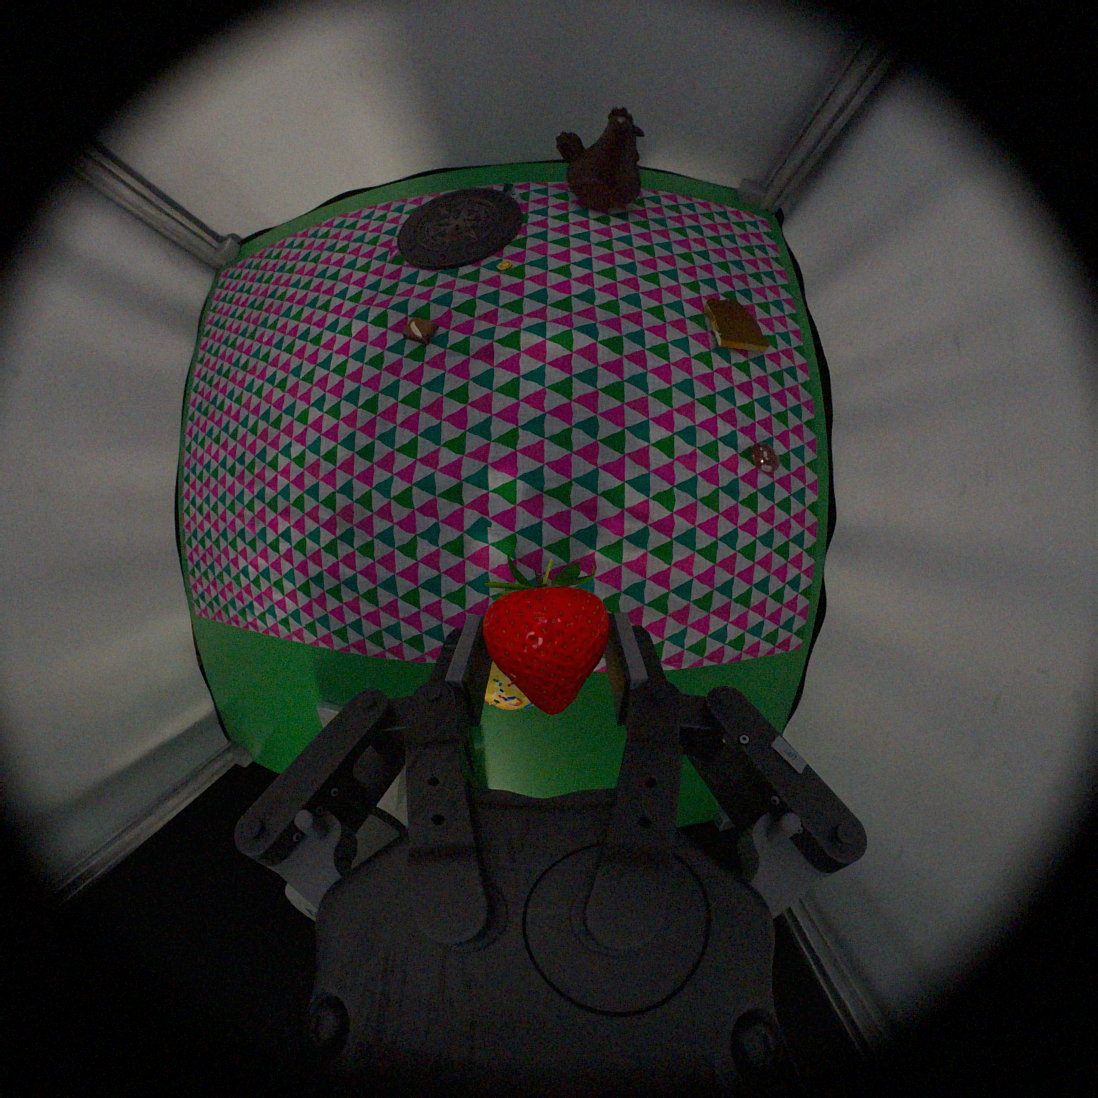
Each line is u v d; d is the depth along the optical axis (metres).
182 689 0.296
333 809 0.055
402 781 0.284
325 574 0.311
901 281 0.125
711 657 0.310
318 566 0.310
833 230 0.171
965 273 0.075
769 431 0.280
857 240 0.149
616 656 0.102
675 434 0.285
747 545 0.295
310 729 0.342
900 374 0.163
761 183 0.209
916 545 0.169
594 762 0.330
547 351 0.275
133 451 0.216
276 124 0.115
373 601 0.312
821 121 0.097
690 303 0.266
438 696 0.080
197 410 0.289
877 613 0.213
